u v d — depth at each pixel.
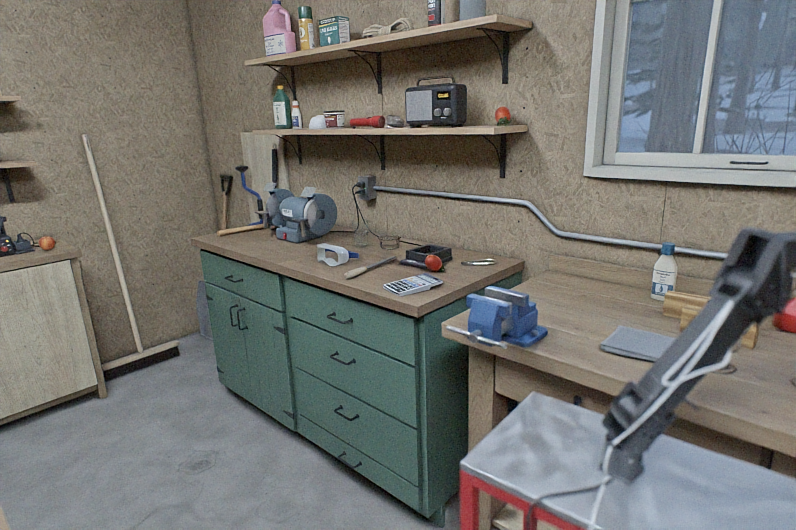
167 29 3.204
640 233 1.642
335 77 2.463
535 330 1.308
